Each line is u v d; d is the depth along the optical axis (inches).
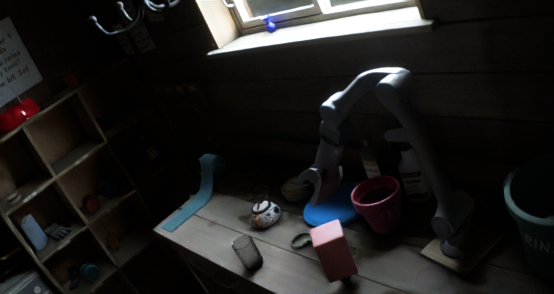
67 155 104.98
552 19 35.02
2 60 95.60
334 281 45.38
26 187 97.39
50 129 104.30
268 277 53.88
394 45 50.03
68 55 105.79
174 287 115.47
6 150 98.00
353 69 56.79
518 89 41.72
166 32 84.36
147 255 122.65
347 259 44.32
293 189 65.61
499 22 39.23
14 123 88.96
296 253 55.74
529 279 37.28
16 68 97.90
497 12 38.84
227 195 75.95
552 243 33.13
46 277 105.95
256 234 62.75
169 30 83.14
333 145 49.06
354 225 55.62
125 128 103.38
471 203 42.76
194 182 116.43
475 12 40.56
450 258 43.71
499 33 39.89
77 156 99.93
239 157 93.23
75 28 106.14
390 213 50.01
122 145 116.15
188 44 81.45
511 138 45.53
